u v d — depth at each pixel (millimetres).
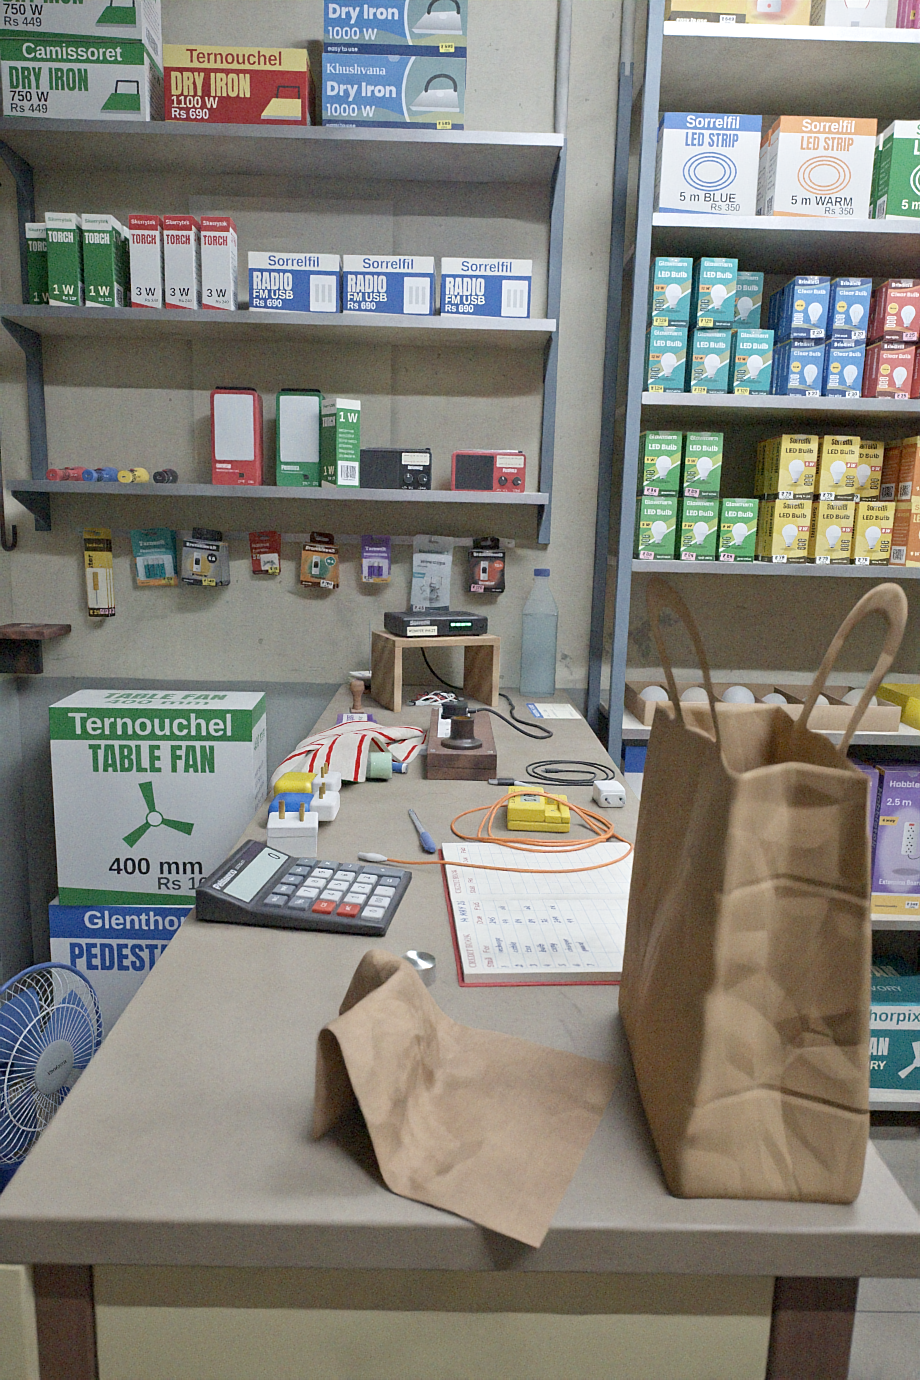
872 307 1726
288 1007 691
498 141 1674
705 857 495
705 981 487
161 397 1943
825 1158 501
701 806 533
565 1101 583
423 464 1859
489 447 1966
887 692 1942
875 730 1794
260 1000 700
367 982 639
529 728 1654
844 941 485
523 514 1991
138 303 1743
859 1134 494
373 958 656
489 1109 570
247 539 1994
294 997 706
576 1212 493
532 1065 615
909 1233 486
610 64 1836
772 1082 511
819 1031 497
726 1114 504
